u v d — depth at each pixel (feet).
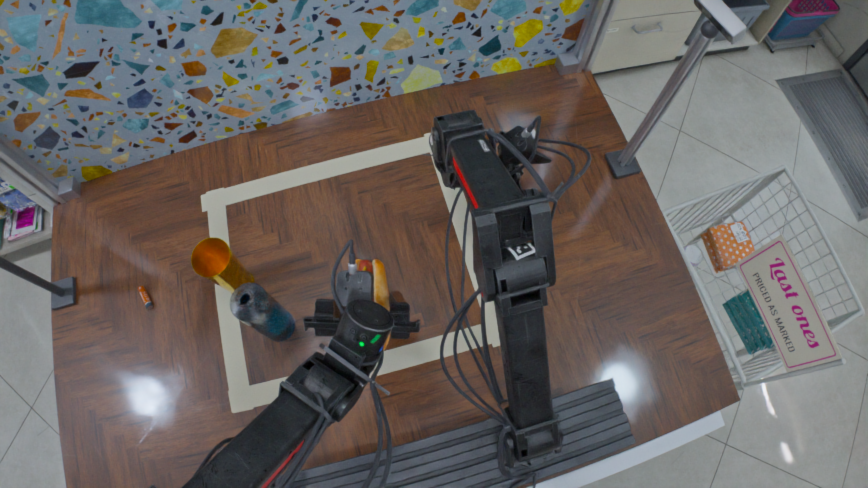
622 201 3.281
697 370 2.867
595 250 3.142
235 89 2.971
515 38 3.320
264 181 3.249
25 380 5.250
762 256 2.649
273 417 1.589
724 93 7.286
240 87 2.970
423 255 3.092
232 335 2.859
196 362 2.788
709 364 2.882
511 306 1.893
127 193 3.187
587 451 2.580
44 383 5.260
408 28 2.961
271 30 2.640
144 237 3.071
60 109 2.531
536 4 3.057
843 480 5.115
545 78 3.646
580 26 3.369
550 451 2.208
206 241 2.585
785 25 7.277
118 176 3.236
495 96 3.564
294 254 3.066
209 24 2.446
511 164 2.620
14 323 5.517
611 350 2.905
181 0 2.237
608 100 7.097
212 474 1.322
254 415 2.694
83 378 2.700
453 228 3.166
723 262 4.262
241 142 3.359
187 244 3.064
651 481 5.170
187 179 3.240
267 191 3.222
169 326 2.860
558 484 2.620
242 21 2.510
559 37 3.428
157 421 2.642
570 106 3.557
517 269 1.847
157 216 3.130
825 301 6.031
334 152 3.346
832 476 5.139
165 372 2.754
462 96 3.553
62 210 3.122
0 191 4.710
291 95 3.198
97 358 2.754
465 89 3.578
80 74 2.376
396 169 3.311
